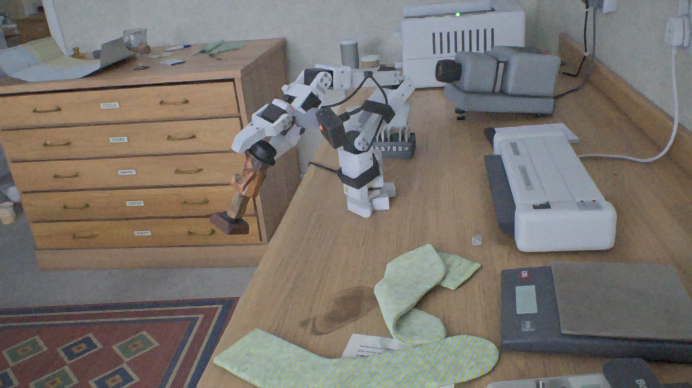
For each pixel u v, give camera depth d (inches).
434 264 30.97
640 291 25.93
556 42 84.69
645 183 39.05
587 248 31.21
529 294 27.23
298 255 34.42
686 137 39.72
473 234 33.44
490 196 39.44
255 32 107.01
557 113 54.80
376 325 27.54
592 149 45.59
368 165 36.93
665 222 33.98
